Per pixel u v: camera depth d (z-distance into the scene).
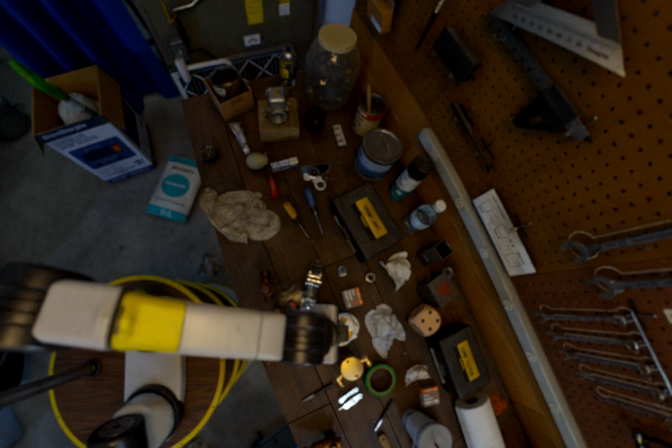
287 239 0.866
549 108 0.411
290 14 1.125
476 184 0.681
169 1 0.856
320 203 0.919
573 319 0.496
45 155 1.677
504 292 0.671
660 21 0.262
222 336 0.301
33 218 1.544
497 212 0.622
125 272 1.566
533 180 0.516
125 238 1.625
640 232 0.359
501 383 0.835
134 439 0.496
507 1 0.389
